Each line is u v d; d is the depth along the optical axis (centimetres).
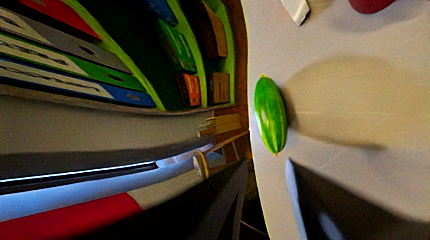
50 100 74.4
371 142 14.5
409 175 13.5
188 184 137.3
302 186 5.1
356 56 11.9
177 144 140.1
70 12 67.9
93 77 68.7
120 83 72.2
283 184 21.8
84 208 91.9
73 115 95.8
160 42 94.2
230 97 138.2
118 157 111.8
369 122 13.9
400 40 9.8
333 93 14.5
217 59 124.5
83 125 97.4
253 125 20.8
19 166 97.7
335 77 13.8
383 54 10.7
